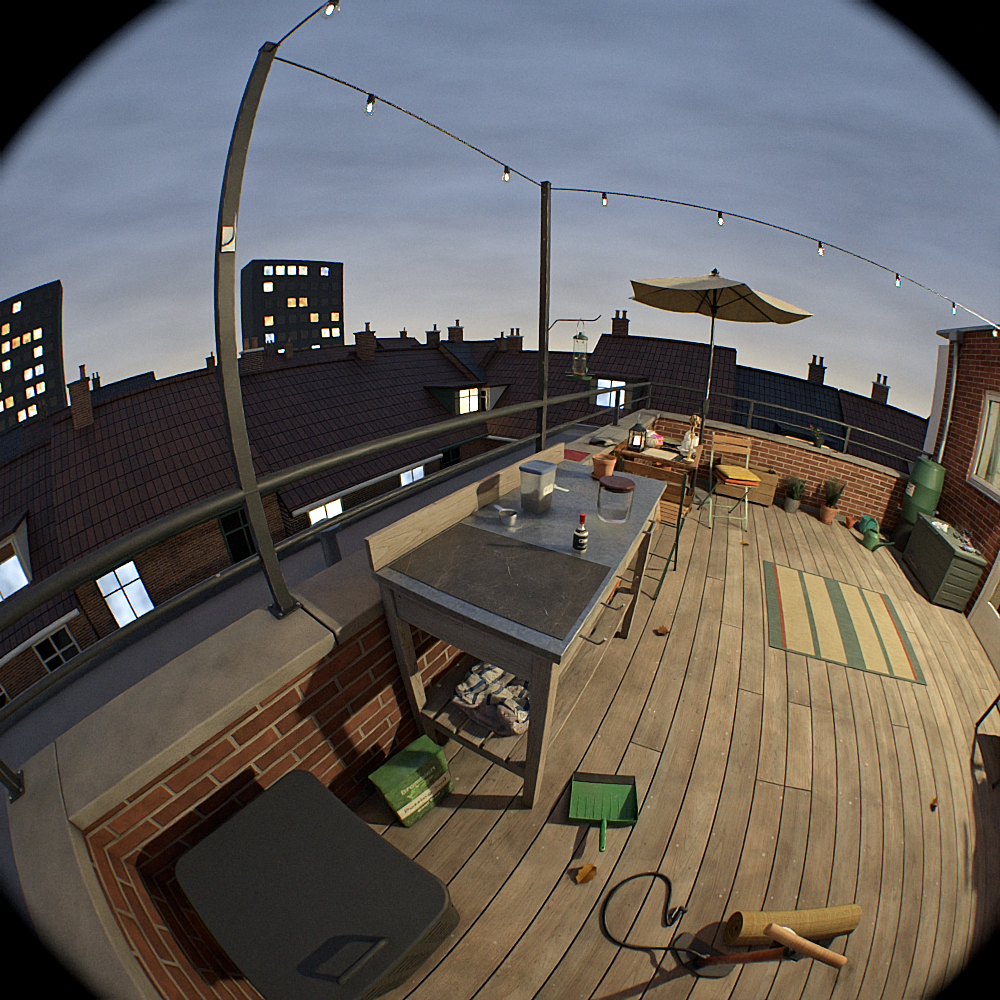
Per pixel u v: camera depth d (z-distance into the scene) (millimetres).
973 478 1620
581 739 1324
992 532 1272
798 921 394
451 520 1092
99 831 205
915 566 2128
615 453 2551
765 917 462
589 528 1097
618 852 872
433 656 1242
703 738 1264
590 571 884
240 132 309
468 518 1148
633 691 1541
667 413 4173
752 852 756
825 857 616
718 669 1614
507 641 697
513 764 956
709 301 3013
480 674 1221
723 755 1170
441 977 461
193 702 531
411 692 1082
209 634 1674
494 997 407
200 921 279
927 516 2117
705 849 827
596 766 1204
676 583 2321
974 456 1597
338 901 349
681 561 2573
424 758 926
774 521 3242
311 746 797
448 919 477
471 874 813
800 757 1062
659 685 1562
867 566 2389
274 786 534
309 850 428
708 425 3858
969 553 1440
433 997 389
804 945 192
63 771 215
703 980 364
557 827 979
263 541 757
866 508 3067
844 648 1583
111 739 359
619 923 630
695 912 610
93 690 1009
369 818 961
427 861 842
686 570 2463
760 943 395
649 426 3770
